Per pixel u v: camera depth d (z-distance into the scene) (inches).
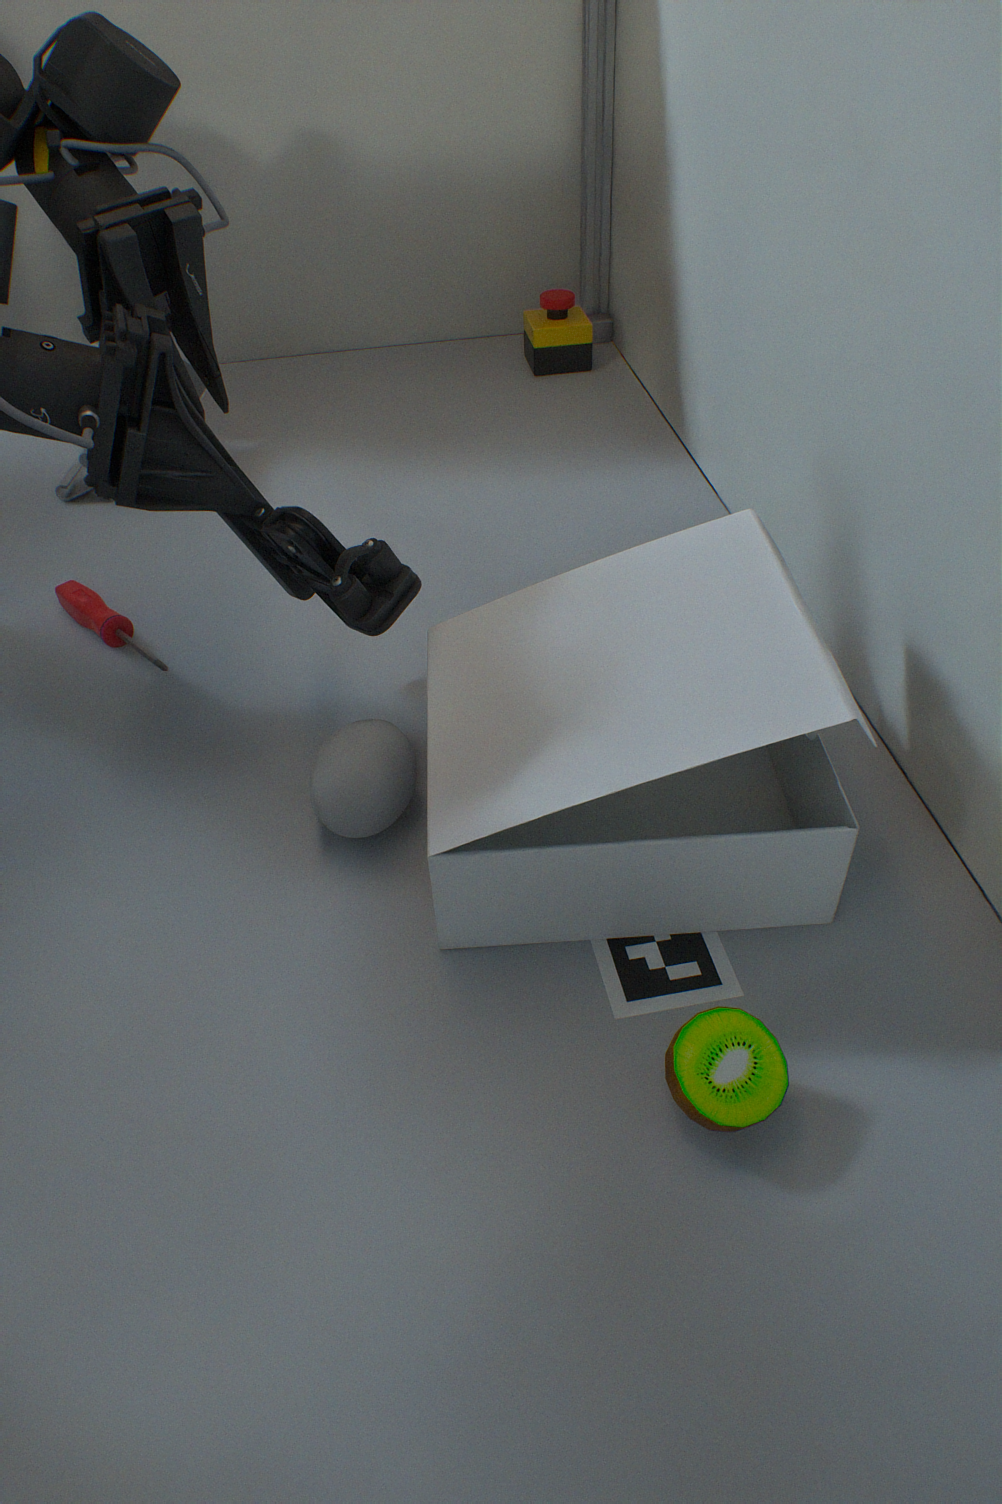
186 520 37.25
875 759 26.23
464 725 22.63
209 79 41.21
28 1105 19.79
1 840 25.30
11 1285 17.21
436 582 33.36
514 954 22.10
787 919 22.15
